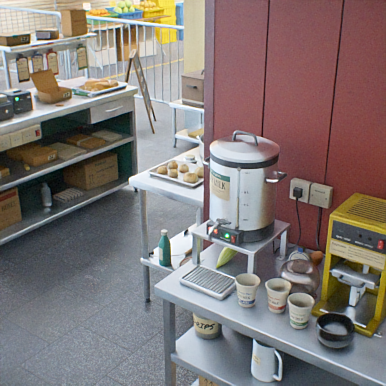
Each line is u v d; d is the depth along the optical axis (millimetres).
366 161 2110
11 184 3615
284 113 2241
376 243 1787
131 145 4539
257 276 1992
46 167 3860
